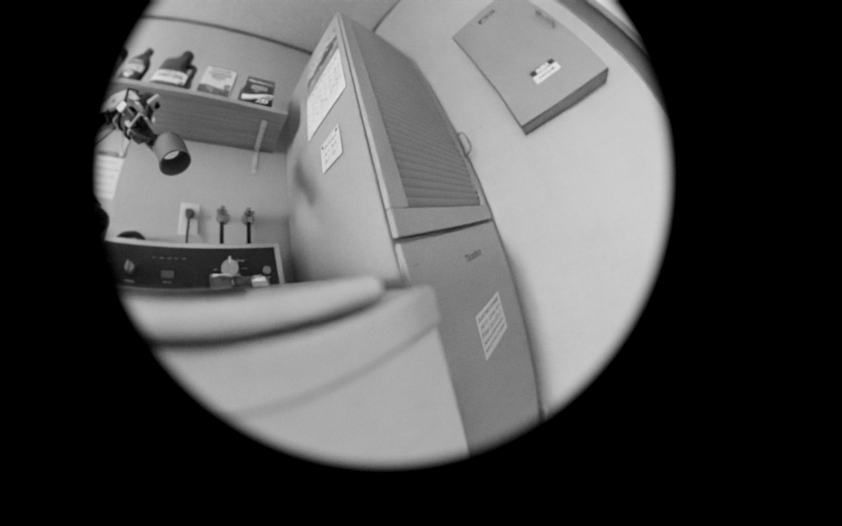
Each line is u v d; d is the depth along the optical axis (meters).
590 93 0.422
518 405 0.266
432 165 0.505
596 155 0.415
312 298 0.106
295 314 0.094
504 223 0.635
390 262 0.301
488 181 0.701
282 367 0.068
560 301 0.434
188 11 0.694
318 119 0.601
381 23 1.389
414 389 0.103
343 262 0.408
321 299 0.109
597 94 0.403
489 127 0.713
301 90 0.854
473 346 0.286
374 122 0.411
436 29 0.949
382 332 0.113
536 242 0.539
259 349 0.068
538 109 0.495
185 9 0.669
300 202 0.658
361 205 0.376
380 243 0.324
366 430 0.068
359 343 0.100
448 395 0.113
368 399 0.083
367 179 0.370
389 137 0.426
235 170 0.712
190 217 0.502
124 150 0.380
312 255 0.543
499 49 0.592
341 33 0.589
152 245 0.325
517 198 0.610
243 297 0.087
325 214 0.493
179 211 0.494
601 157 0.402
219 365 0.050
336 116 0.506
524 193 0.593
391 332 0.117
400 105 0.548
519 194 0.606
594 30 0.371
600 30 0.351
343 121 0.471
